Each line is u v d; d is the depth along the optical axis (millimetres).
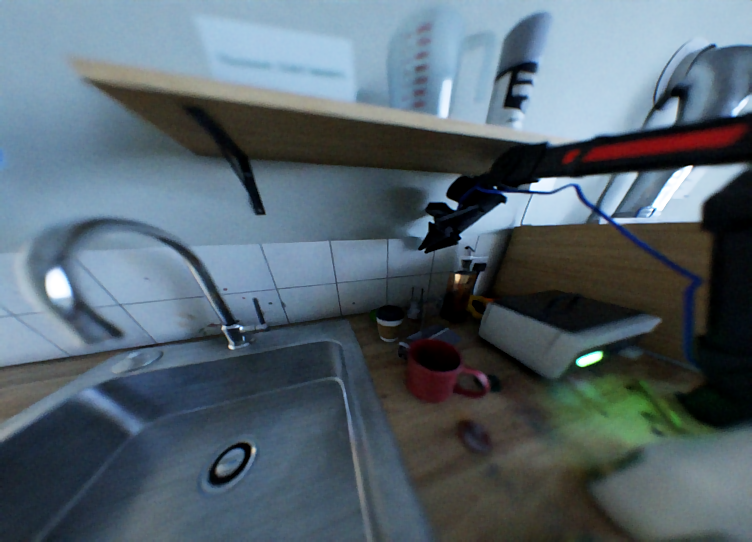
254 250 384
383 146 282
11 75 221
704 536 115
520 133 271
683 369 315
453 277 439
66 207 286
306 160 330
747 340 186
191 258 298
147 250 334
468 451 207
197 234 350
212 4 235
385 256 480
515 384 293
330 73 196
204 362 363
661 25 400
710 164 183
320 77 197
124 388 337
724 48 408
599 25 367
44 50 219
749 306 180
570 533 150
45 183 268
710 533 112
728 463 111
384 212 431
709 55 418
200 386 382
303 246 409
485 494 173
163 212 321
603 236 378
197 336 443
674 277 310
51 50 220
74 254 153
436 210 411
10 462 229
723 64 406
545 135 284
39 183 267
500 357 354
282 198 360
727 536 108
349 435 341
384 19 283
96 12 217
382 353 374
